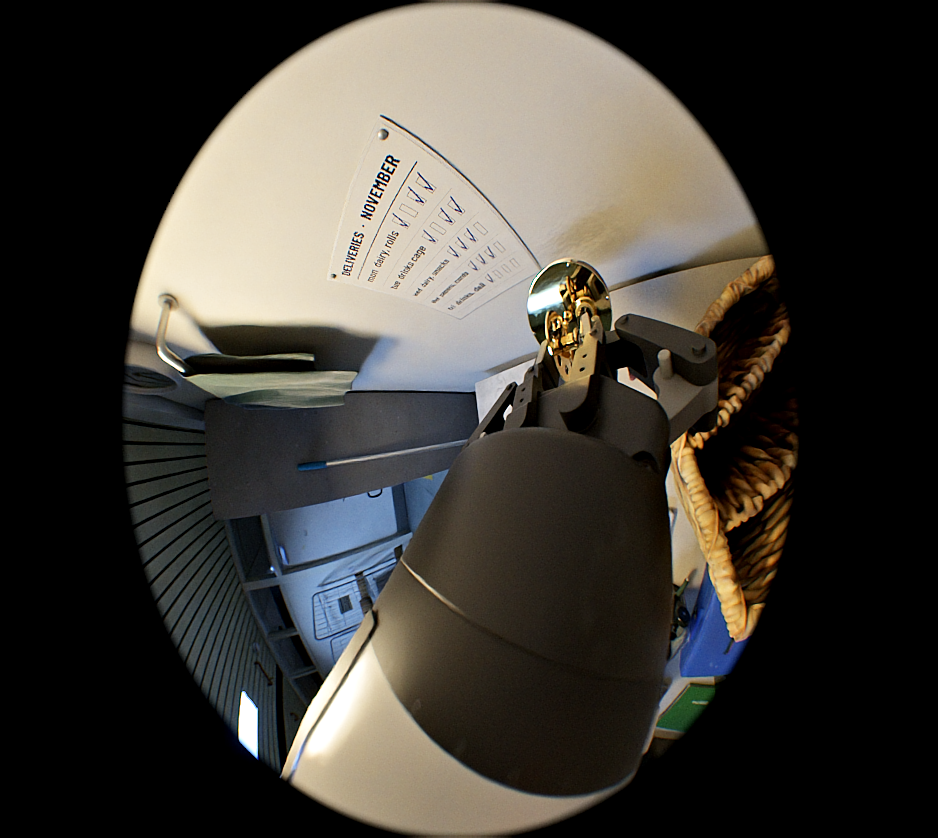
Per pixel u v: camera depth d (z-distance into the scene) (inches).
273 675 27.67
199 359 5.37
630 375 10.07
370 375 28.57
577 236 7.55
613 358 3.03
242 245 3.64
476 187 5.57
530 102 2.19
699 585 4.72
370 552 87.85
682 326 6.82
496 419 4.66
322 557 72.29
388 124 2.70
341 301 10.95
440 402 50.76
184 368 4.05
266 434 22.48
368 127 2.61
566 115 2.25
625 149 2.38
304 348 15.06
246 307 6.91
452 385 46.09
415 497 99.49
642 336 1.97
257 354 12.25
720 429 4.84
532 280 11.87
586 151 3.22
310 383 14.83
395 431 41.17
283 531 60.66
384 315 14.14
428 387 44.60
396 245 7.93
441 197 5.84
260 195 2.55
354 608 75.49
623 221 5.60
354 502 89.09
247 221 2.97
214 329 6.23
